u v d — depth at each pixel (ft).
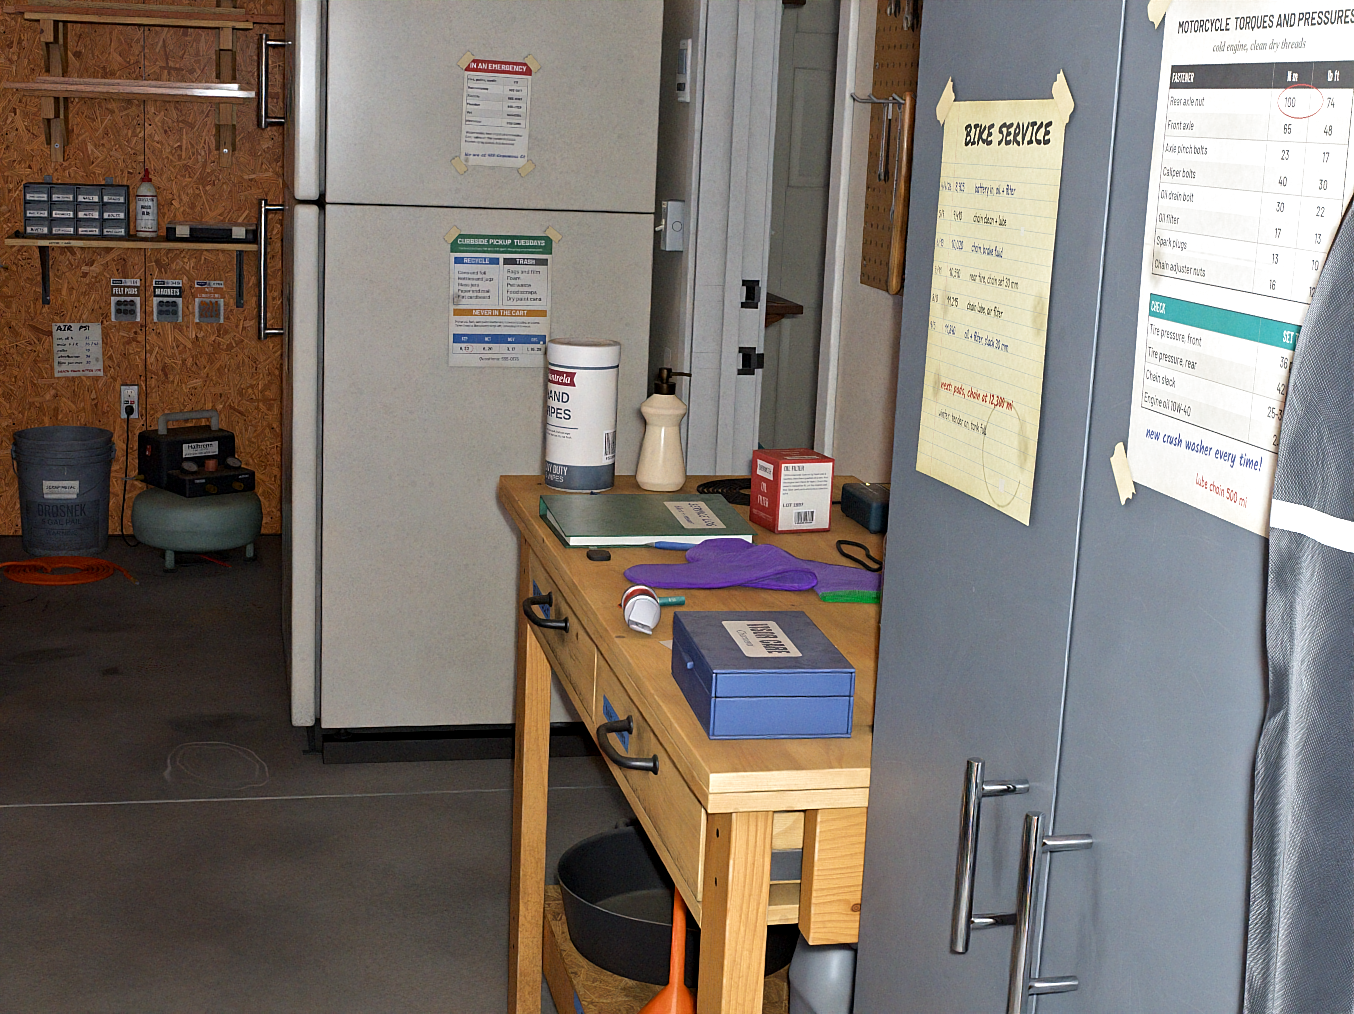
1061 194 4.066
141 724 14.505
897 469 5.071
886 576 5.158
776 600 7.194
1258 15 3.270
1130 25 3.748
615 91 13.257
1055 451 4.102
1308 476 2.573
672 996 8.013
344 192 12.995
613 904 9.516
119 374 20.127
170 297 19.998
